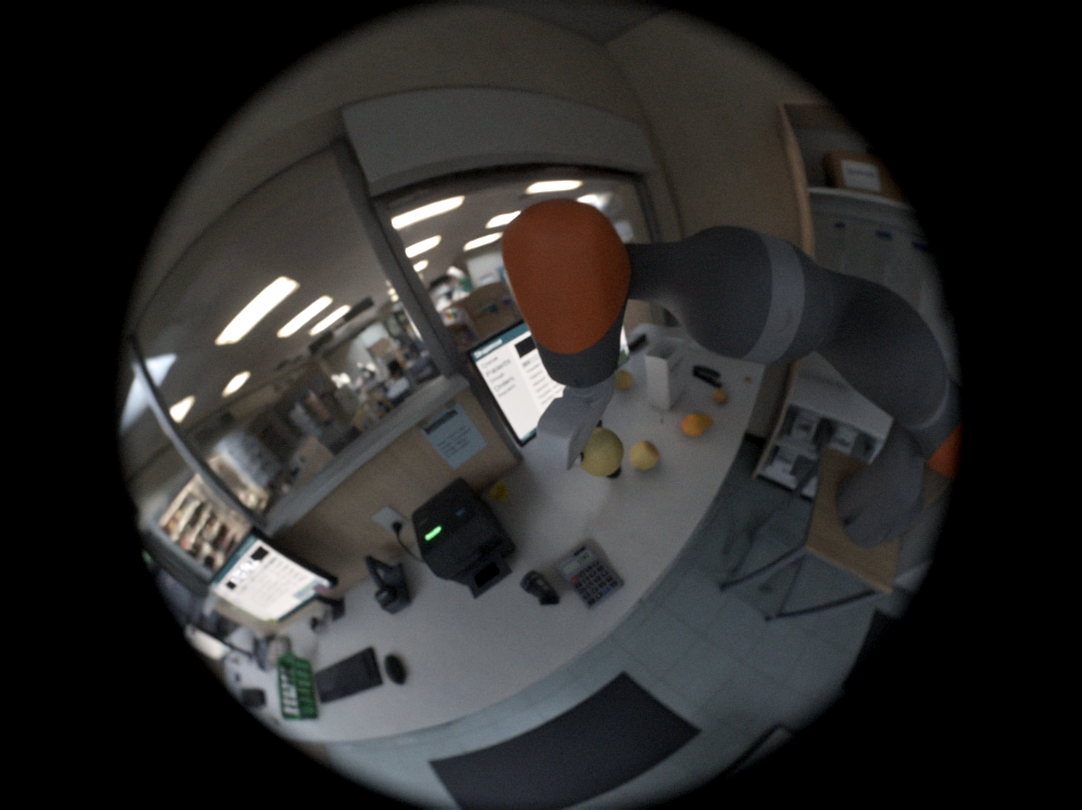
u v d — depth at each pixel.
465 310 2.342
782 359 0.131
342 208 1.039
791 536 0.675
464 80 0.184
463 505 0.532
